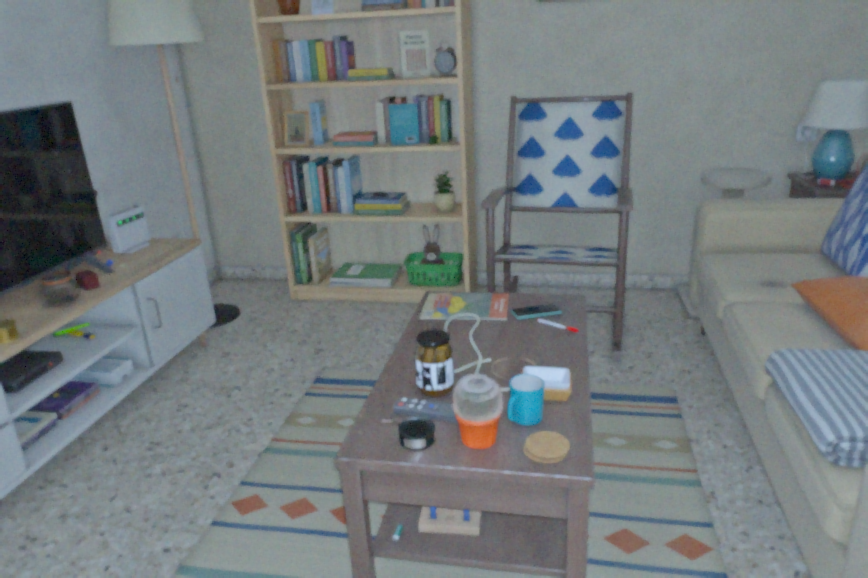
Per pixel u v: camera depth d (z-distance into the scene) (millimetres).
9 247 2175
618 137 2979
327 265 3605
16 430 2148
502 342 1948
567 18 3045
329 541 1823
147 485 2106
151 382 2742
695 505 1887
